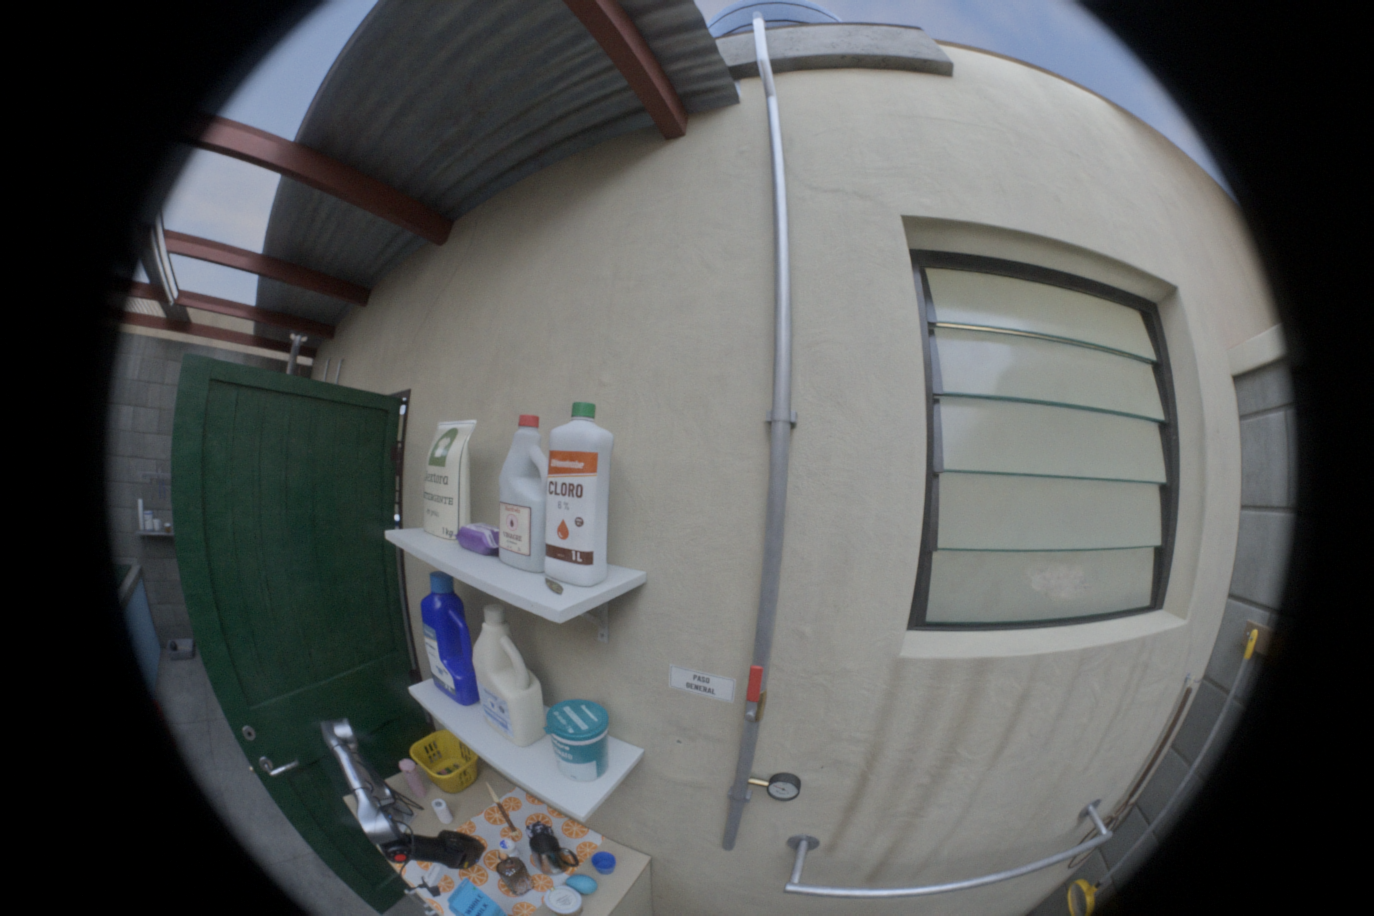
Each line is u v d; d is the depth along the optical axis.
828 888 0.300
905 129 0.437
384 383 1.047
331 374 1.538
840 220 0.492
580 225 0.692
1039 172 0.331
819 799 0.449
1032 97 0.280
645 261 0.619
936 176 0.424
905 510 0.450
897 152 0.448
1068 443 0.435
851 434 0.482
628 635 0.595
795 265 0.519
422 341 0.930
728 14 0.663
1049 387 0.447
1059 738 0.290
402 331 1.016
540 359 0.699
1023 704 0.341
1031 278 0.445
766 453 0.525
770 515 0.485
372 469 0.843
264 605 0.397
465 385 0.800
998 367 0.494
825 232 0.501
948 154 0.409
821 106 0.498
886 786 0.410
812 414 0.503
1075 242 0.322
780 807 0.472
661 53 0.425
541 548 0.506
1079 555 0.419
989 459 0.494
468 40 0.264
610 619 0.610
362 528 0.798
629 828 0.584
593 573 0.475
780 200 0.493
